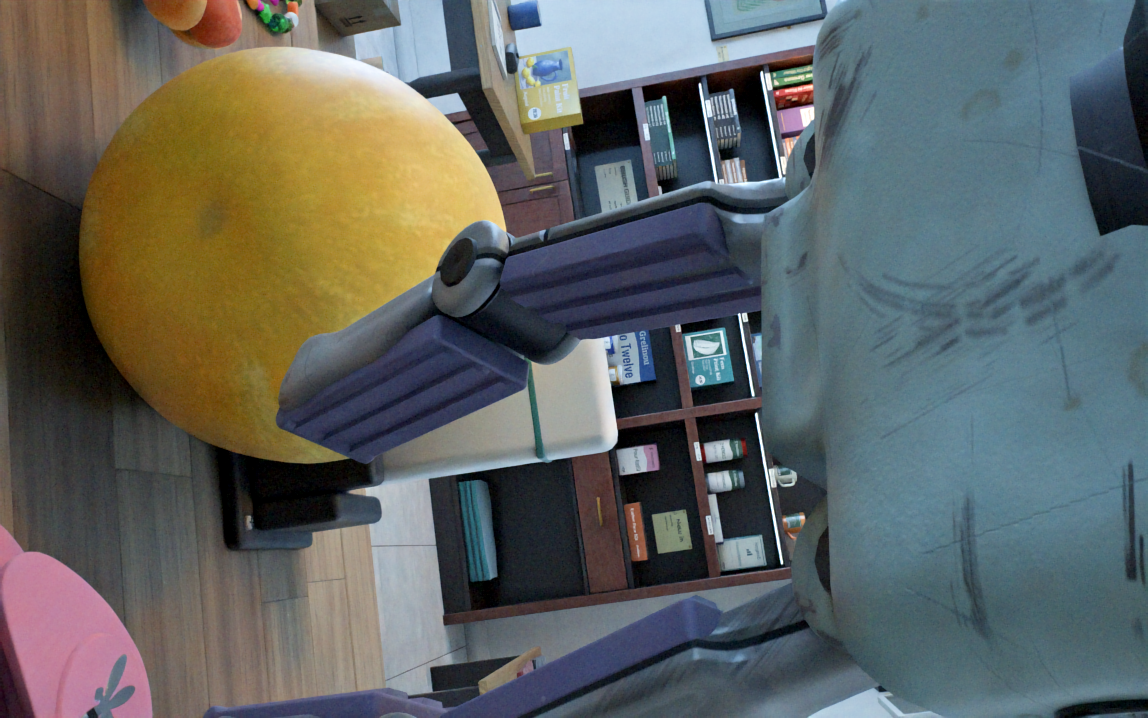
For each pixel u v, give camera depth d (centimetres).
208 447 42.7
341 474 43.5
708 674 7.7
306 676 48.9
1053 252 5.8
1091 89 5.9
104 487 34.7
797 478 460.5
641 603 463.6
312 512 43.5
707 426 469.2
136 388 33.2
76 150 36.3
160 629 36.8
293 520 43.5
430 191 31.8
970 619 5.4
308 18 65.7
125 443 36.4
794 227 7.8
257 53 32.7
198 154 30.1
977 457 5.6
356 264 30.2
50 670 21.8
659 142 460.6
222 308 30.0
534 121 320.7
